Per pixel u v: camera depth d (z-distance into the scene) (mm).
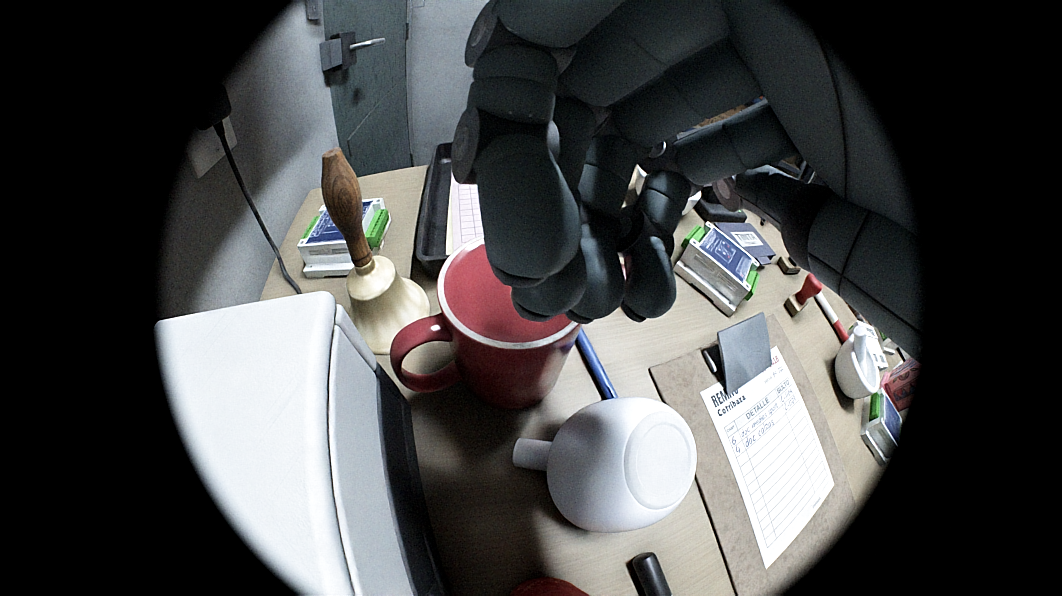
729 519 151
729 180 84
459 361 172
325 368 77
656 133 68
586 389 227
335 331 93
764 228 445
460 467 177
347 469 70
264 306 80
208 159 113
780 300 325
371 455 95
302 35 196
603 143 75
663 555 139
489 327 142
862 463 161
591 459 135
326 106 359
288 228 302
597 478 127
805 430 199
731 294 285
